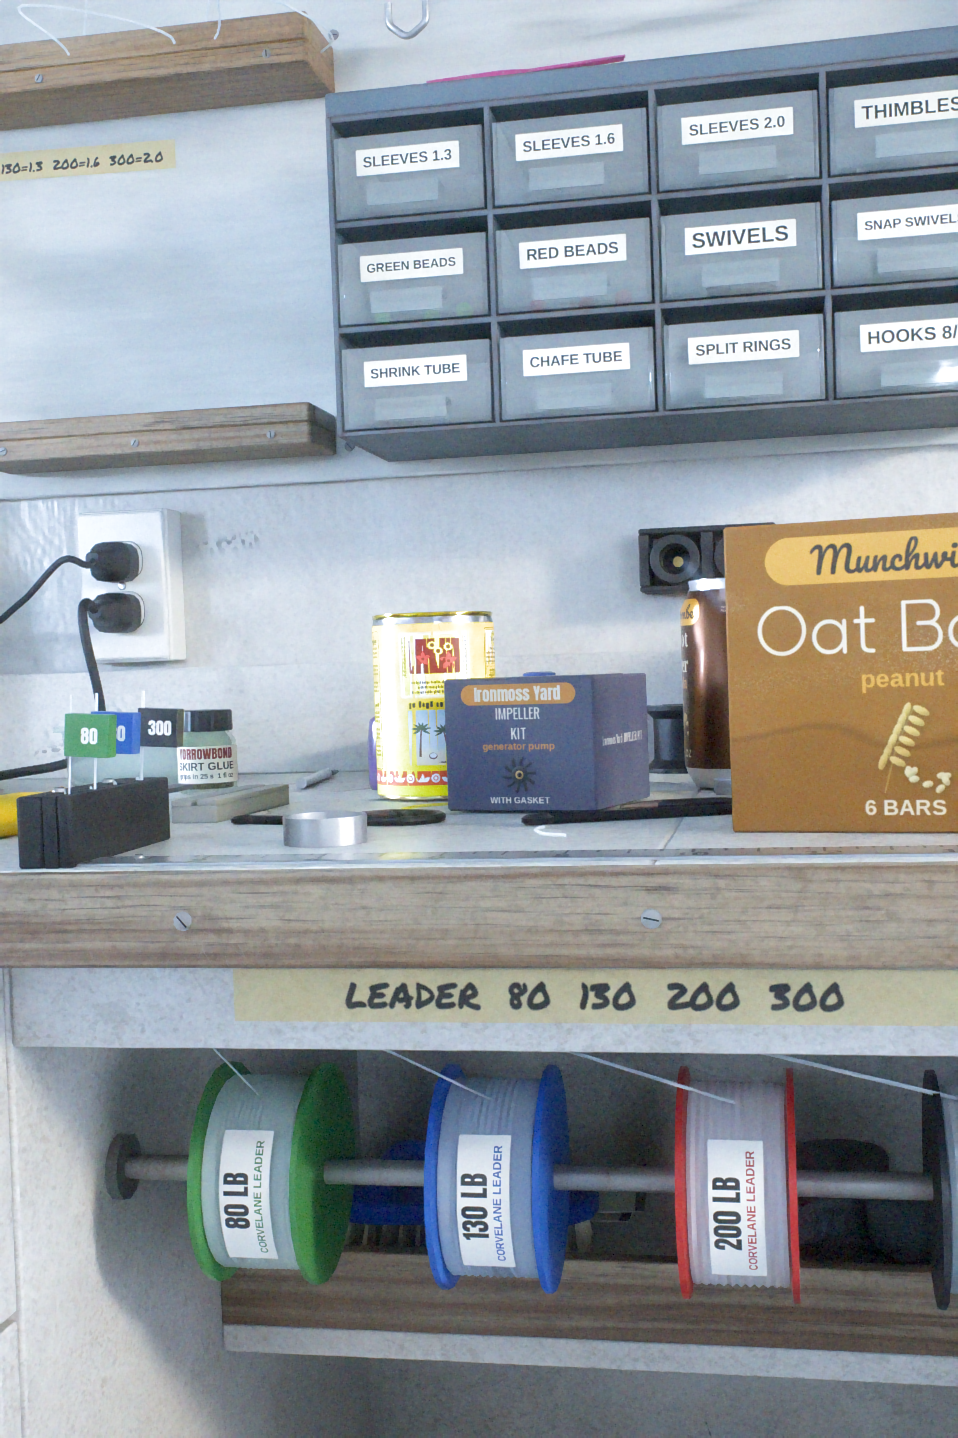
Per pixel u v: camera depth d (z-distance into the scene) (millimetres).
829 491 1180
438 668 933
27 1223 709
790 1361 880
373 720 1039
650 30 1181
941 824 679
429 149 1068
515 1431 1236
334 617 1254
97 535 1251
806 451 1172
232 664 1271
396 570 1243
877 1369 871
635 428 1099
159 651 1245
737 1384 1203
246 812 891
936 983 624
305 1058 1117
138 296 1262
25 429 1209
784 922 593
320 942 627
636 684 881
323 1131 780
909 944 585
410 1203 1022
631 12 1183
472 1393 1241
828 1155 1065
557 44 1194
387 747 948
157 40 1173
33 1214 715
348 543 1250
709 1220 703
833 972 631
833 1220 1023
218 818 853
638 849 650
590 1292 899
